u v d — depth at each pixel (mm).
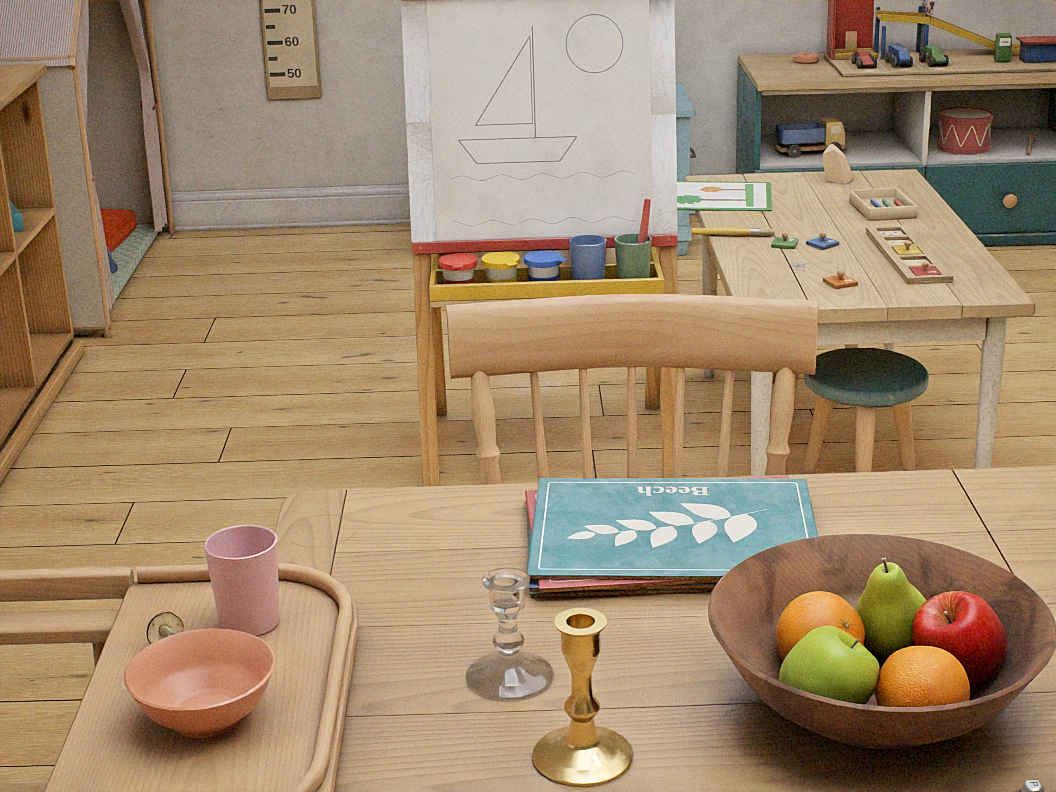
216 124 5223
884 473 1835
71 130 4211
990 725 1382
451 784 1329
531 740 1382
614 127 3288
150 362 4262
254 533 1515
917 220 3545
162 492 3550
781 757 1350
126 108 5173
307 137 5245
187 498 3520
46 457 3733
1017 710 1401
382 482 3567
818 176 3888
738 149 5200
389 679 1475
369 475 3601
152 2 5072
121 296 4753
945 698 1311
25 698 2815
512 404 3942
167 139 5239
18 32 4184
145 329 4491
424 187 3309
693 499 1738
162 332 4466
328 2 5082
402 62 5157
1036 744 1354
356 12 5095
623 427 3799
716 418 3832
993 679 1384
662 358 1974
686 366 1976
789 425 1967
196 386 4102
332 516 1776
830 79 4773
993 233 4946
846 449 3655
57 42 4167
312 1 5068
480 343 1954
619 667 1483
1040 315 4400
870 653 1364
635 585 1592
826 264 3288
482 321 1947
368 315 4544
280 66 5143
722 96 5215
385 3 5086
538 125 3286
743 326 1944
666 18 3247
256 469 3645
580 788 1319
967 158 4890
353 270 4910
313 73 5154
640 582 1591
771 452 1971
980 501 1765
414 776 1340
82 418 3936
